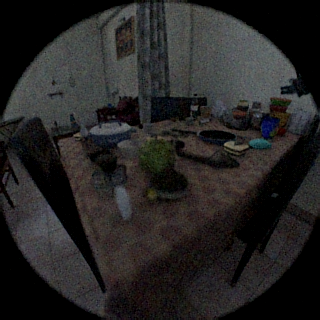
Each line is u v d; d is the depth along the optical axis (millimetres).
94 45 3348
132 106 2962
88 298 682
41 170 348
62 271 808
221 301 673
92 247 250
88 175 464
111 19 2720
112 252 239
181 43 1507
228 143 599
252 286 721
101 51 3512
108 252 239
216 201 352
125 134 676
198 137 813
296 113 869
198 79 1622
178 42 1532
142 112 1784
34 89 2961
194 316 614
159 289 259
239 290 714
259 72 1107
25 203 1354
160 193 344
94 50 3404
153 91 1707
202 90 1629
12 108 2785
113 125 740
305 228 1029
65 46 2963
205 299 694
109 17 2642
